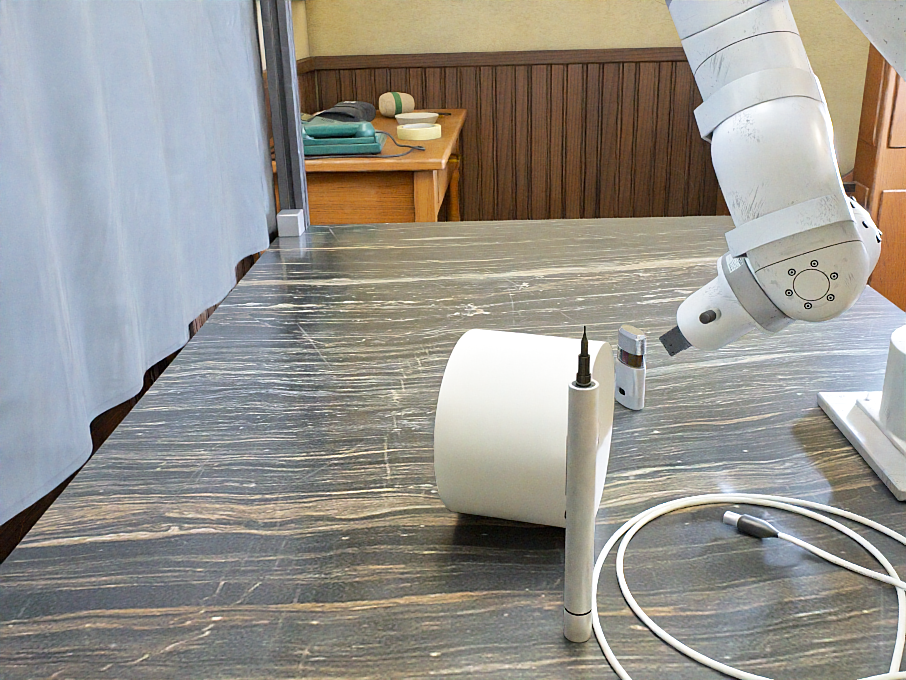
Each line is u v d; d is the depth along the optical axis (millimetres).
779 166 620
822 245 629
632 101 2600
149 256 926
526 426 571
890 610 542
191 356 967
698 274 1194
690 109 2598
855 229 634
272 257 1334
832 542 610
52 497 1191
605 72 2577
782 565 587
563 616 545
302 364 937
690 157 2647
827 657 505
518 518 611
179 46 1025
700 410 807
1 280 639
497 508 604
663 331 997
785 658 506
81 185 782
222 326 1054
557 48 2573
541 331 1008
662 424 783
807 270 638
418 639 529
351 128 1841
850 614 539
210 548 624
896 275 1779
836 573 577
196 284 1085
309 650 523
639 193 2693
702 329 736
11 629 549
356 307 1106
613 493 678
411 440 768
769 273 654
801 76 638
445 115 2440
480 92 2623
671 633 528
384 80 2625
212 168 1124
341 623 545
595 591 562
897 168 1710
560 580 579
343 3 2568
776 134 617
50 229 730
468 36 2577
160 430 800
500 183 2710
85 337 808
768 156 621
